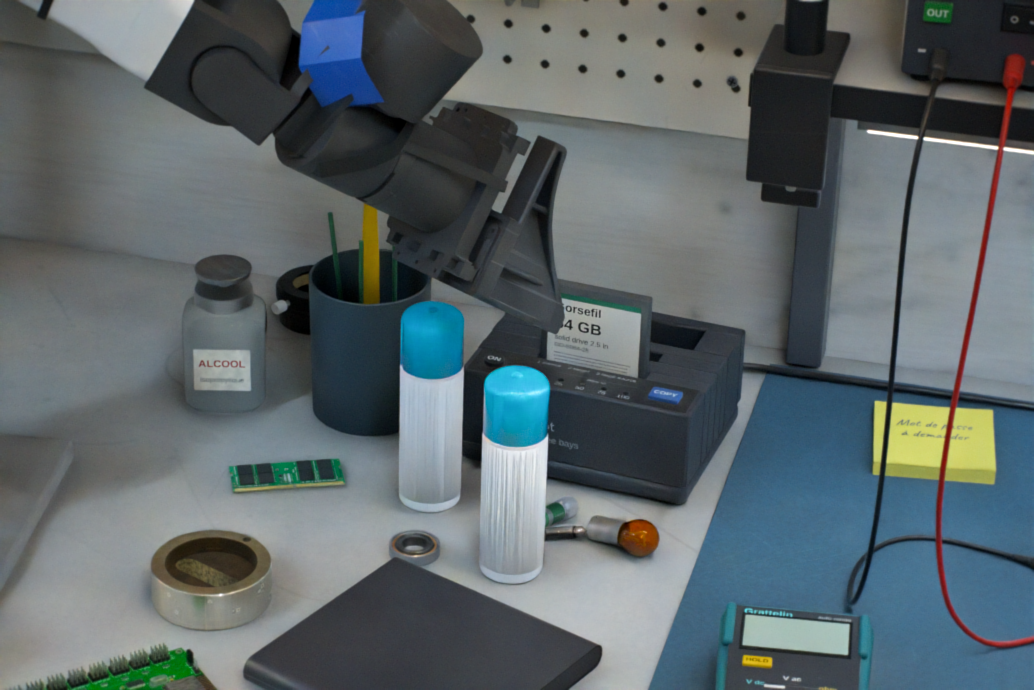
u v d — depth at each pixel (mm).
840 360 2055
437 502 1868
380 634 1729
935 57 1648
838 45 1699
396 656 1711
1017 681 1732
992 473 1914
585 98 1996
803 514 1881
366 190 1702
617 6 1958
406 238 1772
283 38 1682
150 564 1816
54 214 2166
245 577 1779
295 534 1849
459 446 1861
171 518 1861
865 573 1742
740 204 2027
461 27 1677
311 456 1928
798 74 1665
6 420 1957
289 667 1699
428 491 1863
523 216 1730
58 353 2035
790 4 1675
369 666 1702
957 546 1854
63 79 2110
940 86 1673
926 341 2043
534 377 1756
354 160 1678
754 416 1983
